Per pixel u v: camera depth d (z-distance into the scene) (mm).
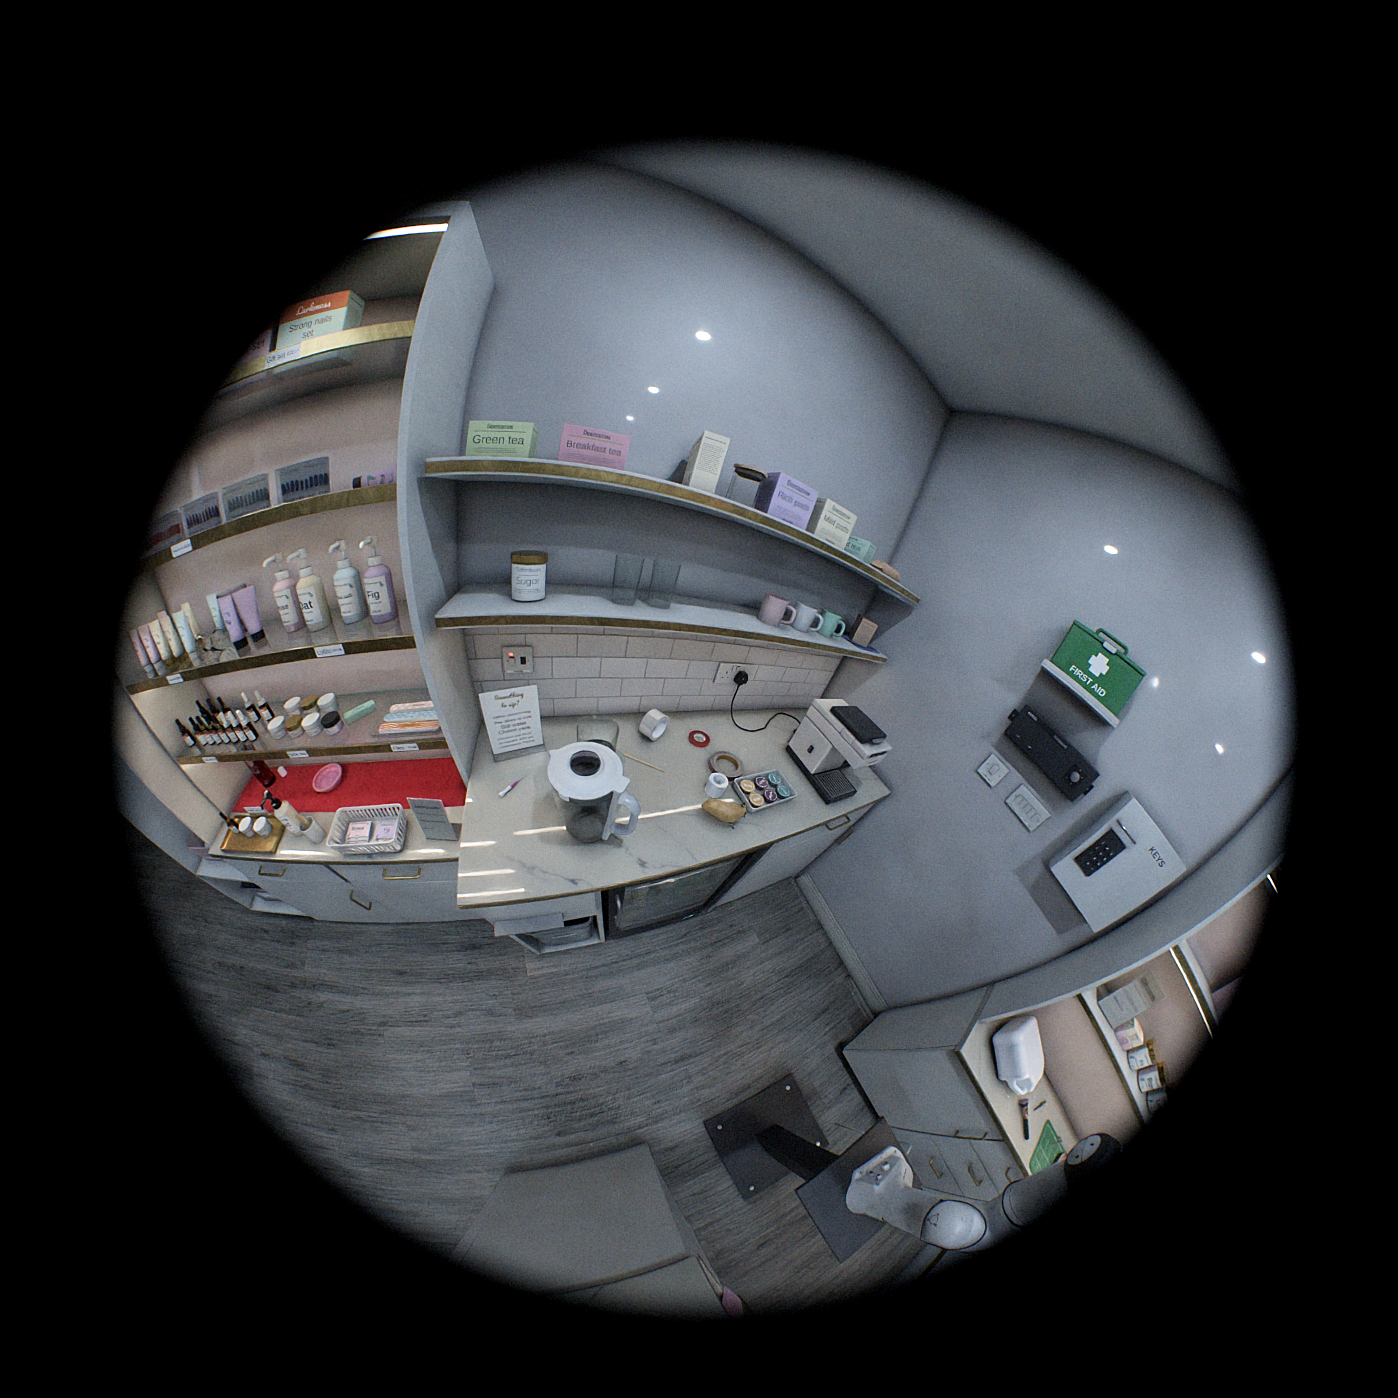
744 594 893
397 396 179
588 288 177
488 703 611
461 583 536
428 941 787
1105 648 333
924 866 941
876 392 487
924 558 862
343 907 525
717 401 461
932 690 925
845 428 572
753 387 448
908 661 1005
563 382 330
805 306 277
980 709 761
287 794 397
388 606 373
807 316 301
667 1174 349
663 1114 565
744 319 303
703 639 940
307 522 214
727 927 1317
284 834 328
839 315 294
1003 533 571
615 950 1093
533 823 610
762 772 931
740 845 731
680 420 477
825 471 667
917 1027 654
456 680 572
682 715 1102
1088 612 392
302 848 348
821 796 948
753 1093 680
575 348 281
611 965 1034
